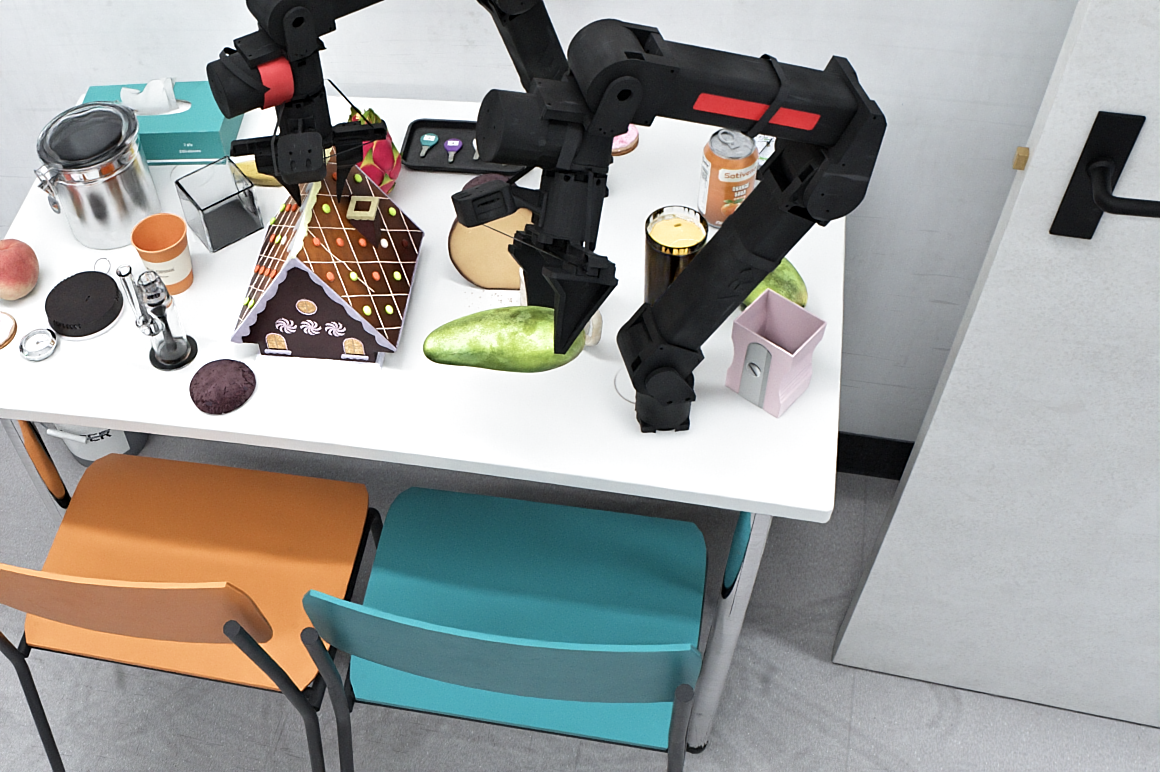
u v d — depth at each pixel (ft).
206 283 5.338
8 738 7.357
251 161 5.510
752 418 4.388
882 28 4.573
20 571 4.579
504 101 3.287
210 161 5.695
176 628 4.820
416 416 4.742
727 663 5.523
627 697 4.345
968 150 4.887
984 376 4.355
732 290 3.847
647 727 4.953
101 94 5.862
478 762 6.603
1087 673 5.582
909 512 5.146
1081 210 3.603
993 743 5.933
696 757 6.314
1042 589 5.214
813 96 3.220
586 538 5.456
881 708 6.176
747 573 4.881
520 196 3.502
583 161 3.373
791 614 6.549
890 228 5.379
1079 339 4.036
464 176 5.306
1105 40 3.140
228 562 5.848
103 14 5.820
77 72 6.198
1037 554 5.040
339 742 5.514
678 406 4.314
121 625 4.928
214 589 4.362
